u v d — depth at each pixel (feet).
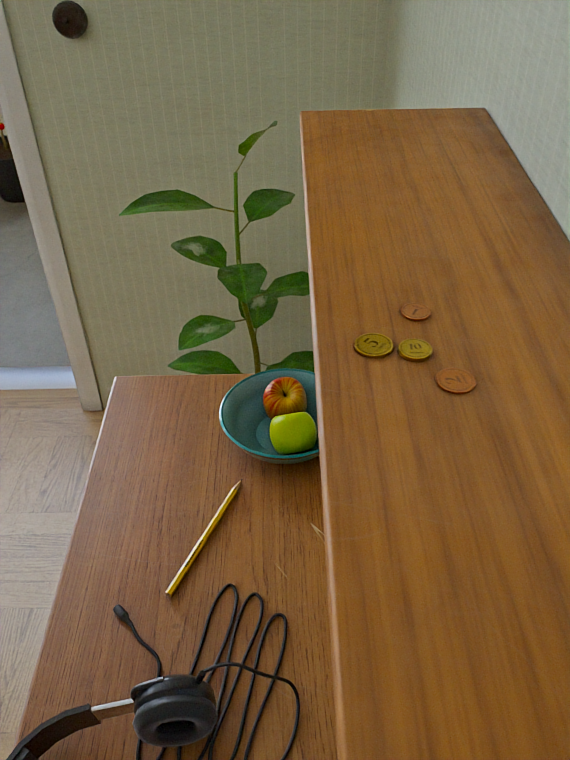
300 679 2.134
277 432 2.700
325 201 1.948
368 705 0.887
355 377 1.373
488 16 2.444
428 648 0.944
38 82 4.918
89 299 6.073
